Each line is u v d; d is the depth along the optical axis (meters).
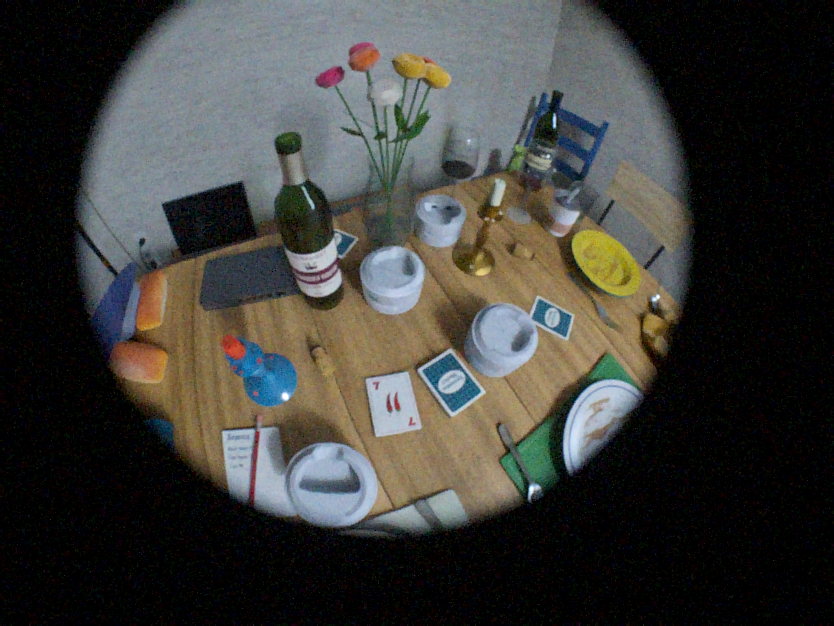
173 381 0.323
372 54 0.298
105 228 0.721
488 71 1.041
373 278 0.422
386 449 0.287
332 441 0.293
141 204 0.762
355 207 1.033
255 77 0.714
